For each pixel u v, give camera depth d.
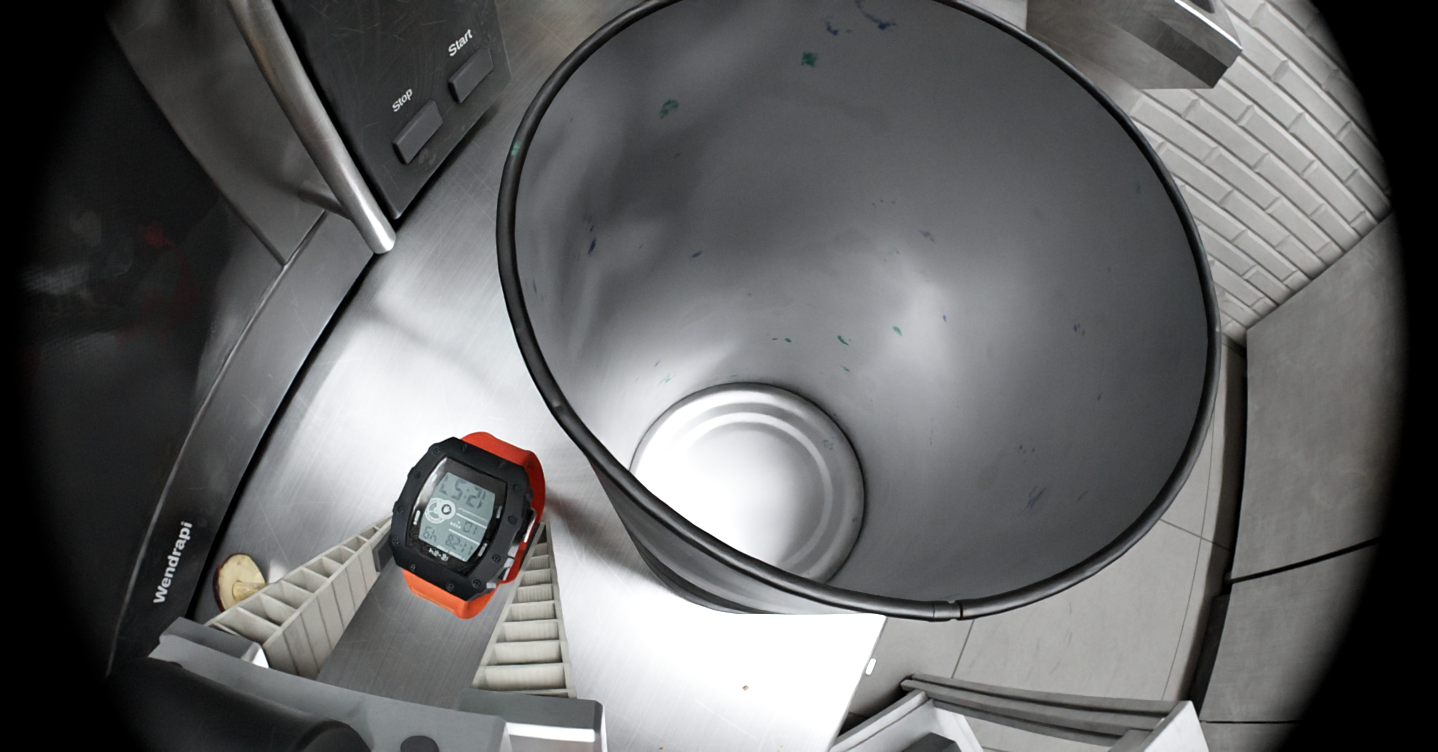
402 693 0.211
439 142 0.288
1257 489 1.002
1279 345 1.070
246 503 0.236
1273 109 0.783
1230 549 1.121
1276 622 0.753
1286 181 0.885
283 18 0.160
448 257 0.294
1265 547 0.895
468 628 0.226
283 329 0.229
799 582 0.054
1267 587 0.832
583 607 0.234
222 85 0.146
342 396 0.262
